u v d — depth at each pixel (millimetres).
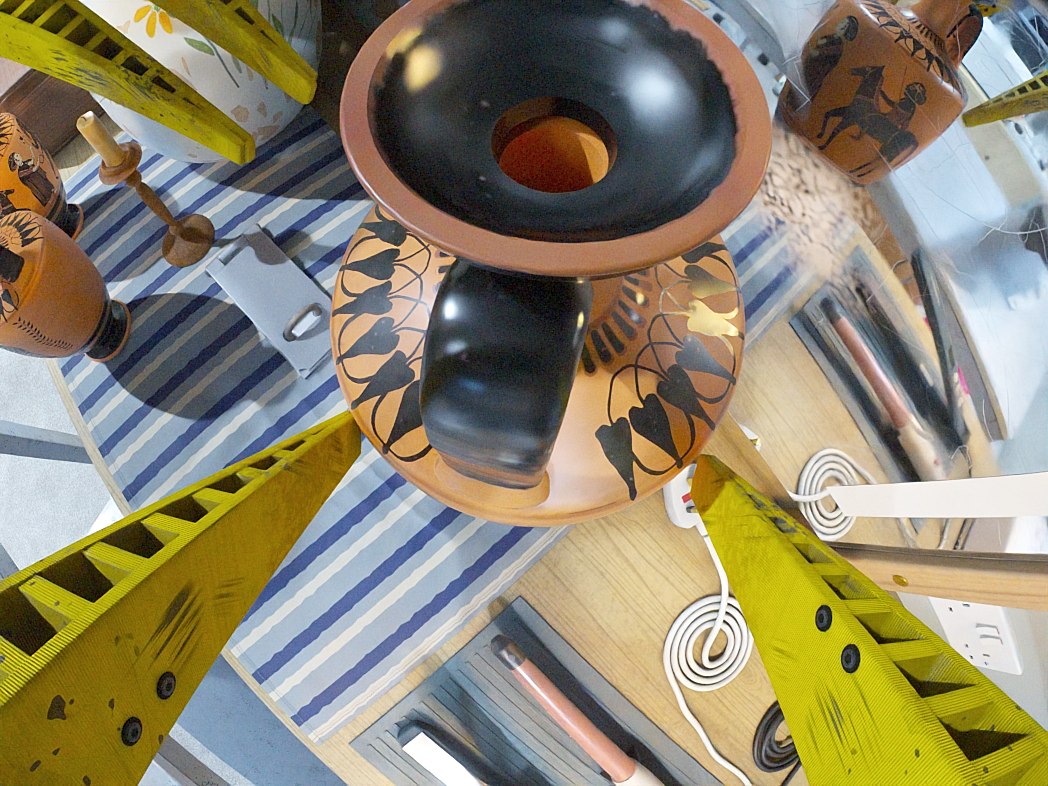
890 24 103
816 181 174
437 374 56
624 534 425
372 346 99
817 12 120
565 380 55
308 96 101
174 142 322
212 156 368
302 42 319
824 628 51
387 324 98
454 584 391
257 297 387
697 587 429
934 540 235
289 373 394
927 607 364
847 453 265
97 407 352
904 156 133
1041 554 161
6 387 935
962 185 120
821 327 226
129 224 383
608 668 401
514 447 62
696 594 428
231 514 59
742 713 415
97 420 351
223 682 751
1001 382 149
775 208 202
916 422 205
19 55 60
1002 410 154
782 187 191
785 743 417
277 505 72
